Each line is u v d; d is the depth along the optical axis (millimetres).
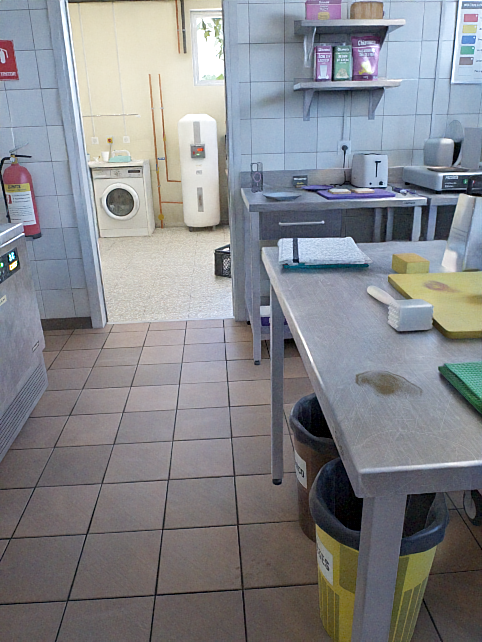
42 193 3045
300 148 3041
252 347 3016
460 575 1455
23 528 1681
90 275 3240
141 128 6269
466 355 807
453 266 1259
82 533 1656
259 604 1389
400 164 3112
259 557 1543
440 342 858
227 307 3695
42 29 2725
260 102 2932
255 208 2445
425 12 2807
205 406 2395
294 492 1816
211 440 2134
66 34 2778
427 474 554
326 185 2921
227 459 2009
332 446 1387
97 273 3279
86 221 3112
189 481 1889
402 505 581
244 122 2968
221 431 2195
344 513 1343
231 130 2968
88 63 5963
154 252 5403
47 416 2351
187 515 1722
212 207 6248
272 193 2626
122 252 5450
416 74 2925
